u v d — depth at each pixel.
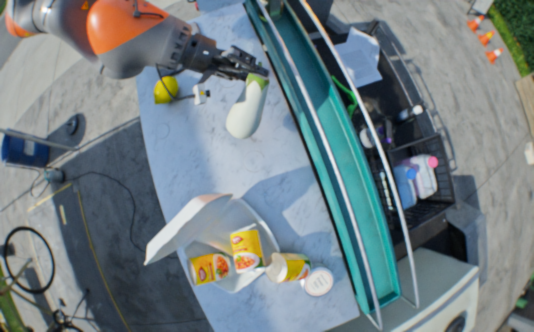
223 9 0.676
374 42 1.069
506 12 1.651
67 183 1.496
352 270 0.505
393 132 0.994
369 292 0.509
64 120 1.586
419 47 1.644
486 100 1.575
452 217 0.918
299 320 0.534
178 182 0.594
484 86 1.600
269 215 0.580
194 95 0.373
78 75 1.655
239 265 0.468
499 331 1.087
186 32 0.304
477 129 1.527
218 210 0.535
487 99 1.577
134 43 0.263
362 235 0.534
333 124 0.574
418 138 0.990
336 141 0.568
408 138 0.990
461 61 1.637
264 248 0.565
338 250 0.564
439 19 1.721
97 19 0.208
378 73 1.039
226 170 0.597
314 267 0.525
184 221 0.352
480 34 1.715
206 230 0.550
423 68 1.609
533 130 1.432
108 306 1.334
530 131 1.525
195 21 0.671
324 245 0.566
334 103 0.572
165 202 0.586
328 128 0.573
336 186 0.552
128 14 0.230
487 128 1.529
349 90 1.025
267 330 0.530
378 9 1.705
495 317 1.166
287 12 0.607
